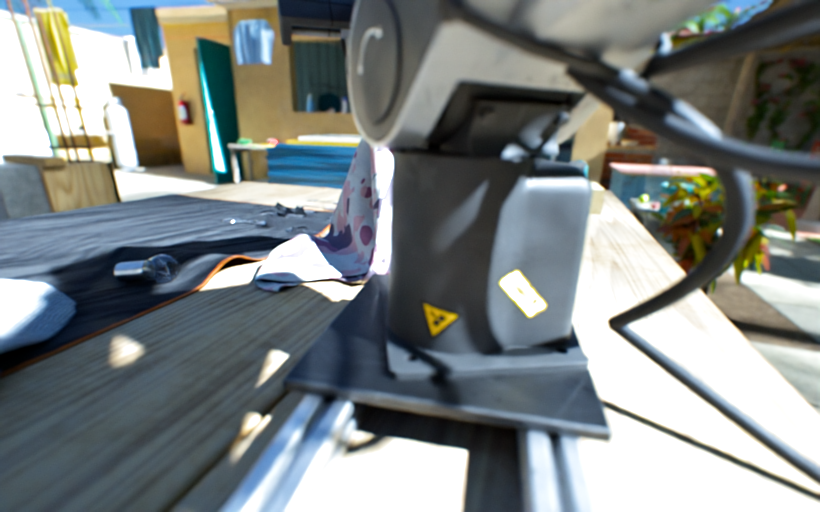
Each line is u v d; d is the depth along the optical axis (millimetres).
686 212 2144
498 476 153
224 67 6081
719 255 133
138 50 3229
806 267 3147
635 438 175
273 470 129
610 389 207
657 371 224
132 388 197
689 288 148
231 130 6371
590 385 166
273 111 5744
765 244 2134
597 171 4652
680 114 119
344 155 770
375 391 159
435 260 167
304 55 7040
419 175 161
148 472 151
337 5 238
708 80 6837
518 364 173
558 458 141
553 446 146
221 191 729
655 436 176
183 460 156
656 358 180
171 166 8225
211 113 5833
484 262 165
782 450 155
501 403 154
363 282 330
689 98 6990
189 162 7261
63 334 241
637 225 570
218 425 174
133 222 495
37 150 5672
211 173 7187
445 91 132
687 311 300
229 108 6276
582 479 129
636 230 541
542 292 179
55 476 149
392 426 177
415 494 145
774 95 6568
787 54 6447
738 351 248
